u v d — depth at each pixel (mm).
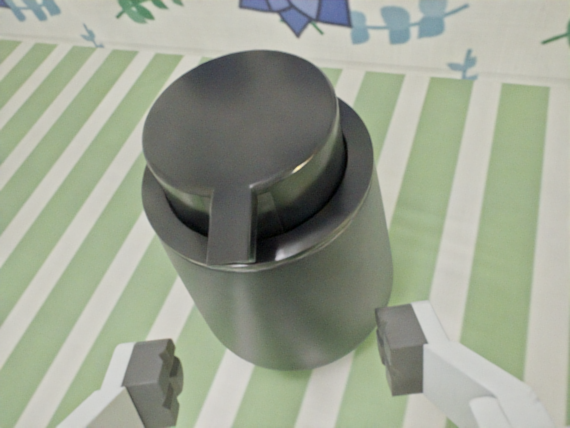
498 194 279
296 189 144
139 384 113
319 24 341
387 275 217
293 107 152
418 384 118
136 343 126
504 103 318
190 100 163
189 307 274
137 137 366
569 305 236
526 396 94
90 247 313
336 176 161
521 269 251
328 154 148
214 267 156
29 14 442
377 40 335
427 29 314
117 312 281
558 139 293
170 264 294
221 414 237
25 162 373
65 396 257
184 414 240
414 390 119
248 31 369
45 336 281
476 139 305
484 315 241
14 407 259
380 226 188
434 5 299
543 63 306
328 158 149
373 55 347
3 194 357
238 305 175
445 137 310
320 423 226
